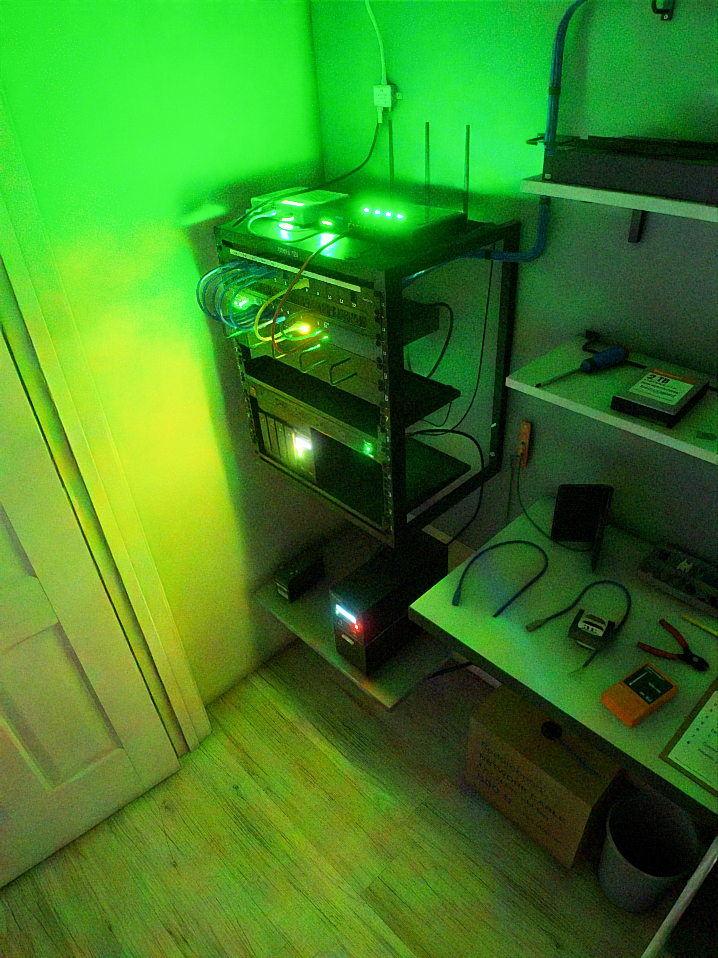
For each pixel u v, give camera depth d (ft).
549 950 4.787
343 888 5.258
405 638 5.794
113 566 4.863
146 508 5.273
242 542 6.237
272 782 6.069
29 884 5.369
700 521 4.061
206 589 6.137
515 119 3.753
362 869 5.376
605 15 3.137
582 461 4.546
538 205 3.904
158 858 5.525
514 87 3.665
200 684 6.616
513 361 4.598
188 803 5.933
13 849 5.222
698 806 2.946
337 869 5.387
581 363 3.653
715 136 3.037
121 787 5.755
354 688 6.898
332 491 4.888
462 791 5.893
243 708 6.764
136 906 5.204
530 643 3.787
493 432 4.946
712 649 3.660
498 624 3.920
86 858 5.543
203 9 4.012
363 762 6.190
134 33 3.787
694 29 2.888
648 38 3.047
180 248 4.584
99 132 3.884
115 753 5.528
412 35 3.983
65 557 4.393
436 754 6.215
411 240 3.551
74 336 3.965
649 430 3.166
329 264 3.644
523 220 4.027
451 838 5.547
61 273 4.066
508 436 4.962
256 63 4.416
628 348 3.899
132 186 4.164
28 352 3.803
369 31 4.198
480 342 4.743
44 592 4.402
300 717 6.640
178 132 4.233
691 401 3.237
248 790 6.014
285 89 4.656
